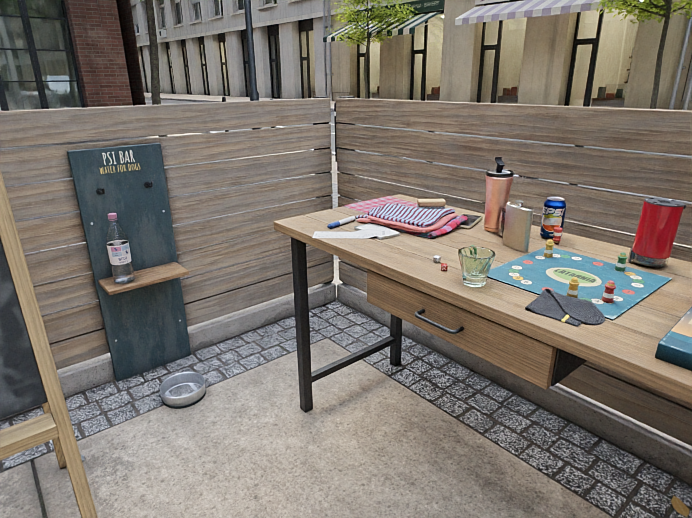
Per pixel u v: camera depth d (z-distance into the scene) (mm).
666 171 1414
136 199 1961
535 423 1841
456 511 1473
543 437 1767
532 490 1545
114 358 2079
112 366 2107
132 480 1599
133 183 1937
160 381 2121
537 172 1723
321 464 1658
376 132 2304
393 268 1246
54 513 1480
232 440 1772
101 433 1814
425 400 1981
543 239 1454
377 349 2101
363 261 1333
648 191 1463
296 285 1728
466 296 1082
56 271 1876
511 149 1781
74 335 1982
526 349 997
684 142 1363
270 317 2592
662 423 1592
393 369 2188
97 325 2031
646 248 1212
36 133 1716
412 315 1242
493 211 1499
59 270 1882
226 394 2031
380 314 2588
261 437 1785
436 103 1994
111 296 2001
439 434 1791
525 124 1716
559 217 1417
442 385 2069
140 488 1568
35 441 1105
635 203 1499
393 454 1699
